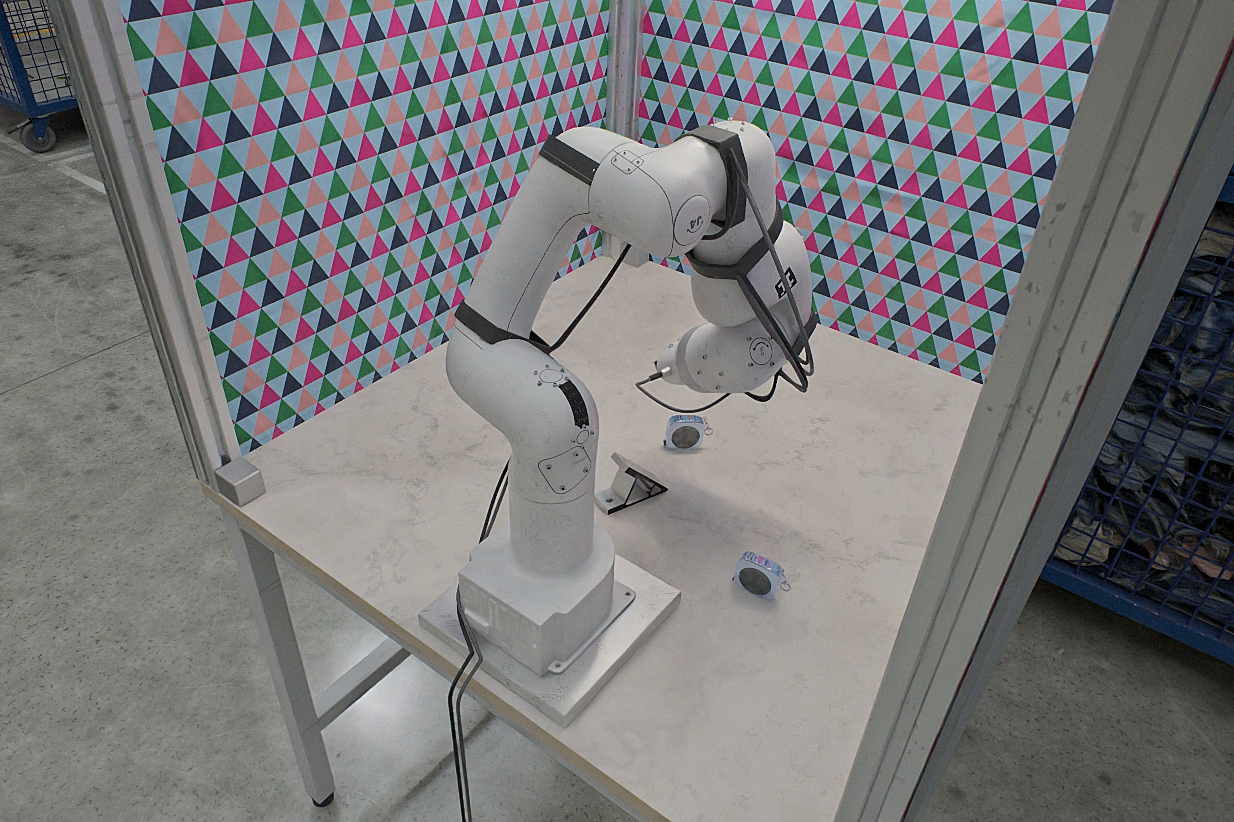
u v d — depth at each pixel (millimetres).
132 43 822
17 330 2607
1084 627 1858
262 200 995
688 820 753
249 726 1594
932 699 504
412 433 1161
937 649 497
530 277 809
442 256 1265
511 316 811
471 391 786
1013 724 1661
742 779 785
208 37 876
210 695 1642
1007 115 1120
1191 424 1465
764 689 862
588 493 803
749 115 1337
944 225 1233
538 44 1259
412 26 1070
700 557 1002
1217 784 1578
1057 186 341
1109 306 350
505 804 1495
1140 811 1531
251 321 1045
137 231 856
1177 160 314
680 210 705
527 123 1304
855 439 1189
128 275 2897
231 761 1538
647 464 1130
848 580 983
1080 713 1686
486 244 1333
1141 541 1614
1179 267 723
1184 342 1432
